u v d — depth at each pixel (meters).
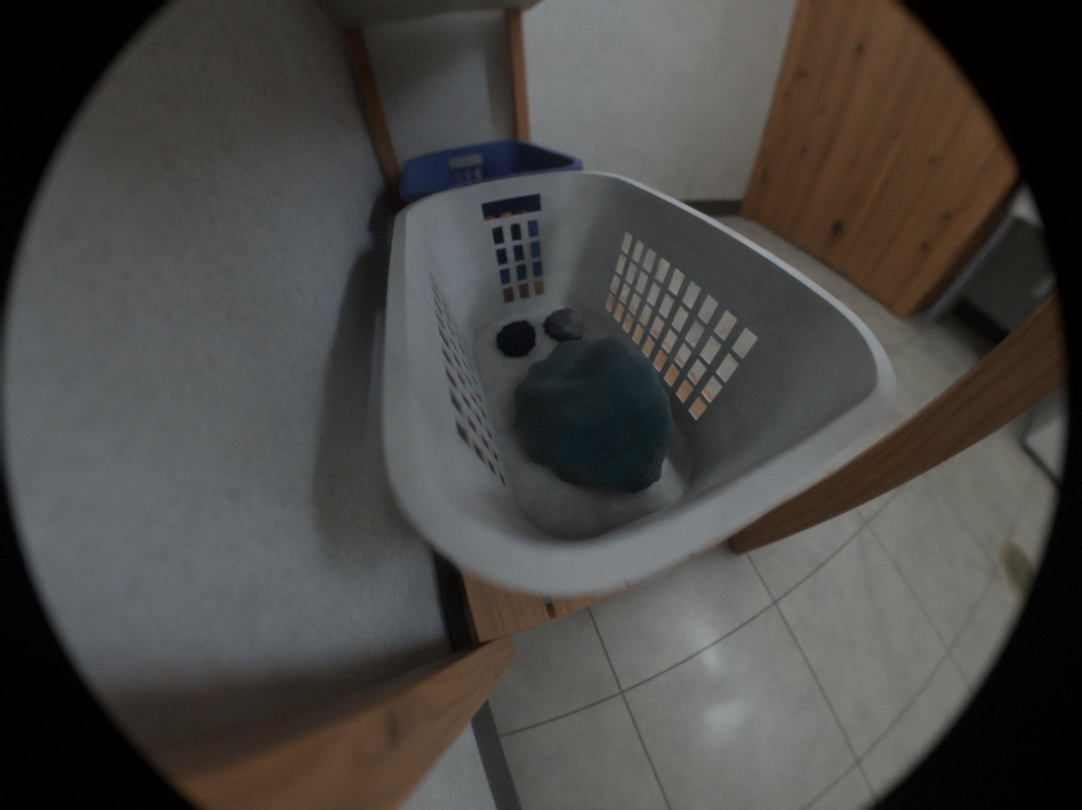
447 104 0.771
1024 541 0.298
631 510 0.369
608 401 0.355
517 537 0.137
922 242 0.662
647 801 0.239
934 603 0.307
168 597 0.069
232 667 0.080
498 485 0.311
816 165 0.931
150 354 0.089
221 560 0.100
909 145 0.572
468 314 0.569
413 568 0.321
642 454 0.337
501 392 0.507
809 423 0.207
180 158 0.106
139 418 0.079
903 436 0.178
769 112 1.003
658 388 0.378
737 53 0.789
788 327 0.251
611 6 0.633
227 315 0.145
